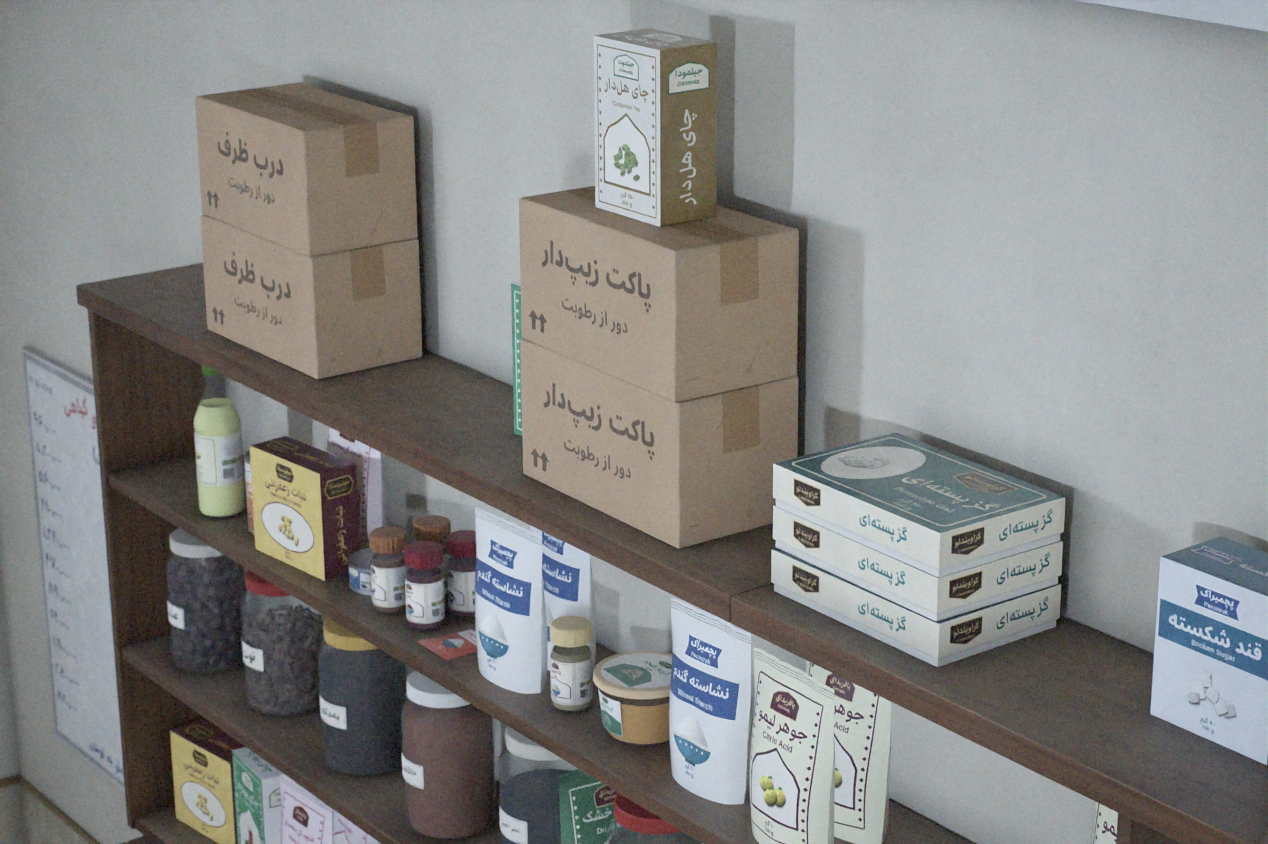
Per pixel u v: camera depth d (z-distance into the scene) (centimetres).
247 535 345.8
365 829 325.6
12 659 476.1
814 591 242.9
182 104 373.0
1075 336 233.6
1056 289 234.4
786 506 244.2
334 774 337.9
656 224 259.3
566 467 274.5
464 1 306.1
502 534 294.3
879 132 250.0
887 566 233.3
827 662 236.9
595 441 268.5
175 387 373.9
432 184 320.3
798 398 268.7
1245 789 206.7
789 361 261.6
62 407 429.3
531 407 278.0
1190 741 215.4
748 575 252.6
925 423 252.9
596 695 294.6
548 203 269.5
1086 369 233.3
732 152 269.6
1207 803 204.4
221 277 332.7
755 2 261.6
